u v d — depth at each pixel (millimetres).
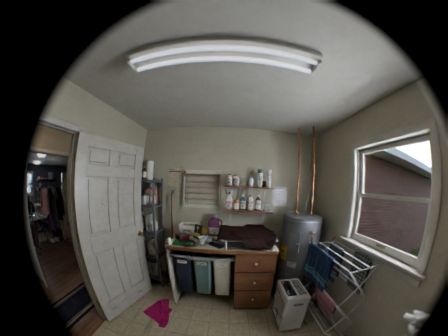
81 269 795
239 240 1449
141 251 1561
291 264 1611
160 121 1615
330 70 654
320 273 1103
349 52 448
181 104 1261
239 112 1483
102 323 805
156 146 1875
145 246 1797
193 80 898
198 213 2005
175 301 1499
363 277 907
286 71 769
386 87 579
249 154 1973
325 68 650
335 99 970
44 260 1093
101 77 566
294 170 2031
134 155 1396
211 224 1867
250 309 1568
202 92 1081
